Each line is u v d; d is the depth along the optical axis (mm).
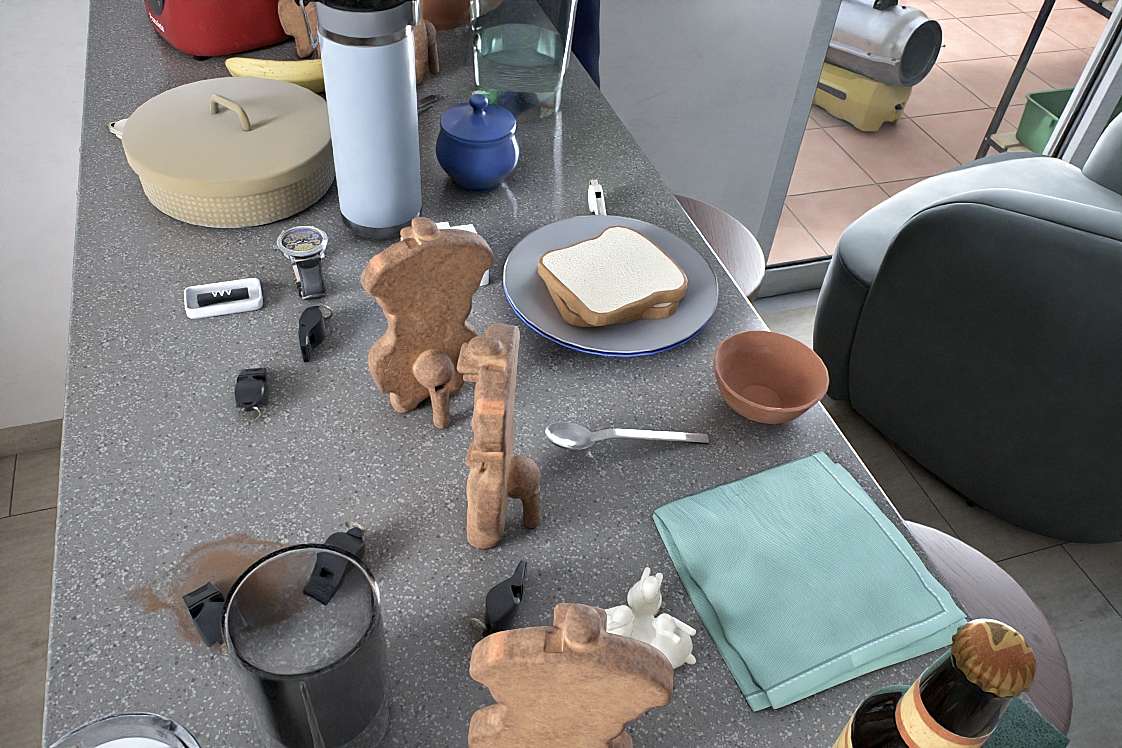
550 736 476
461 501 684
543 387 774
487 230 926
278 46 1175
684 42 1651
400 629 607
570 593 635
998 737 547
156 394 739
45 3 1288
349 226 895
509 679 438
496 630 600
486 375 552
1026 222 1449
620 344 793
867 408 1928
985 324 1550
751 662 599
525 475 624
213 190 852
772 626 620
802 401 758
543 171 1010
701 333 837
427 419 740
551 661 423
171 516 657
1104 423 1483
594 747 482
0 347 1644
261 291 829
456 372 733
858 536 676
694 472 719
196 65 1125
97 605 604
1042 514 1703
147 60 1126
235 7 1107
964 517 1868
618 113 1711
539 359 798
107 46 1144
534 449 725
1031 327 1489
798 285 2327
